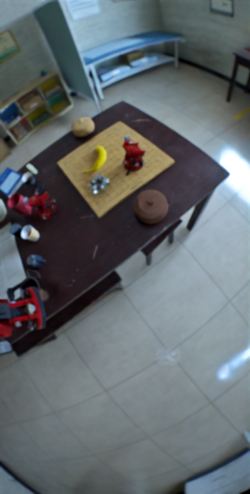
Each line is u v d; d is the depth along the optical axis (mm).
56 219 810
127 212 753
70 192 843
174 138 837
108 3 1229
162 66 2378
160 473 695
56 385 1197
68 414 1086
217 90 1944
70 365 1244
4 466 733
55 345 1318
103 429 999
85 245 742
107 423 1018
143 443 894
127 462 816
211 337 1130
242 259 1259
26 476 697
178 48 2127
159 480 642
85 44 1753
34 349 1333
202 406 945
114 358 1213
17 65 1531
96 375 1187
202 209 1040
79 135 930
